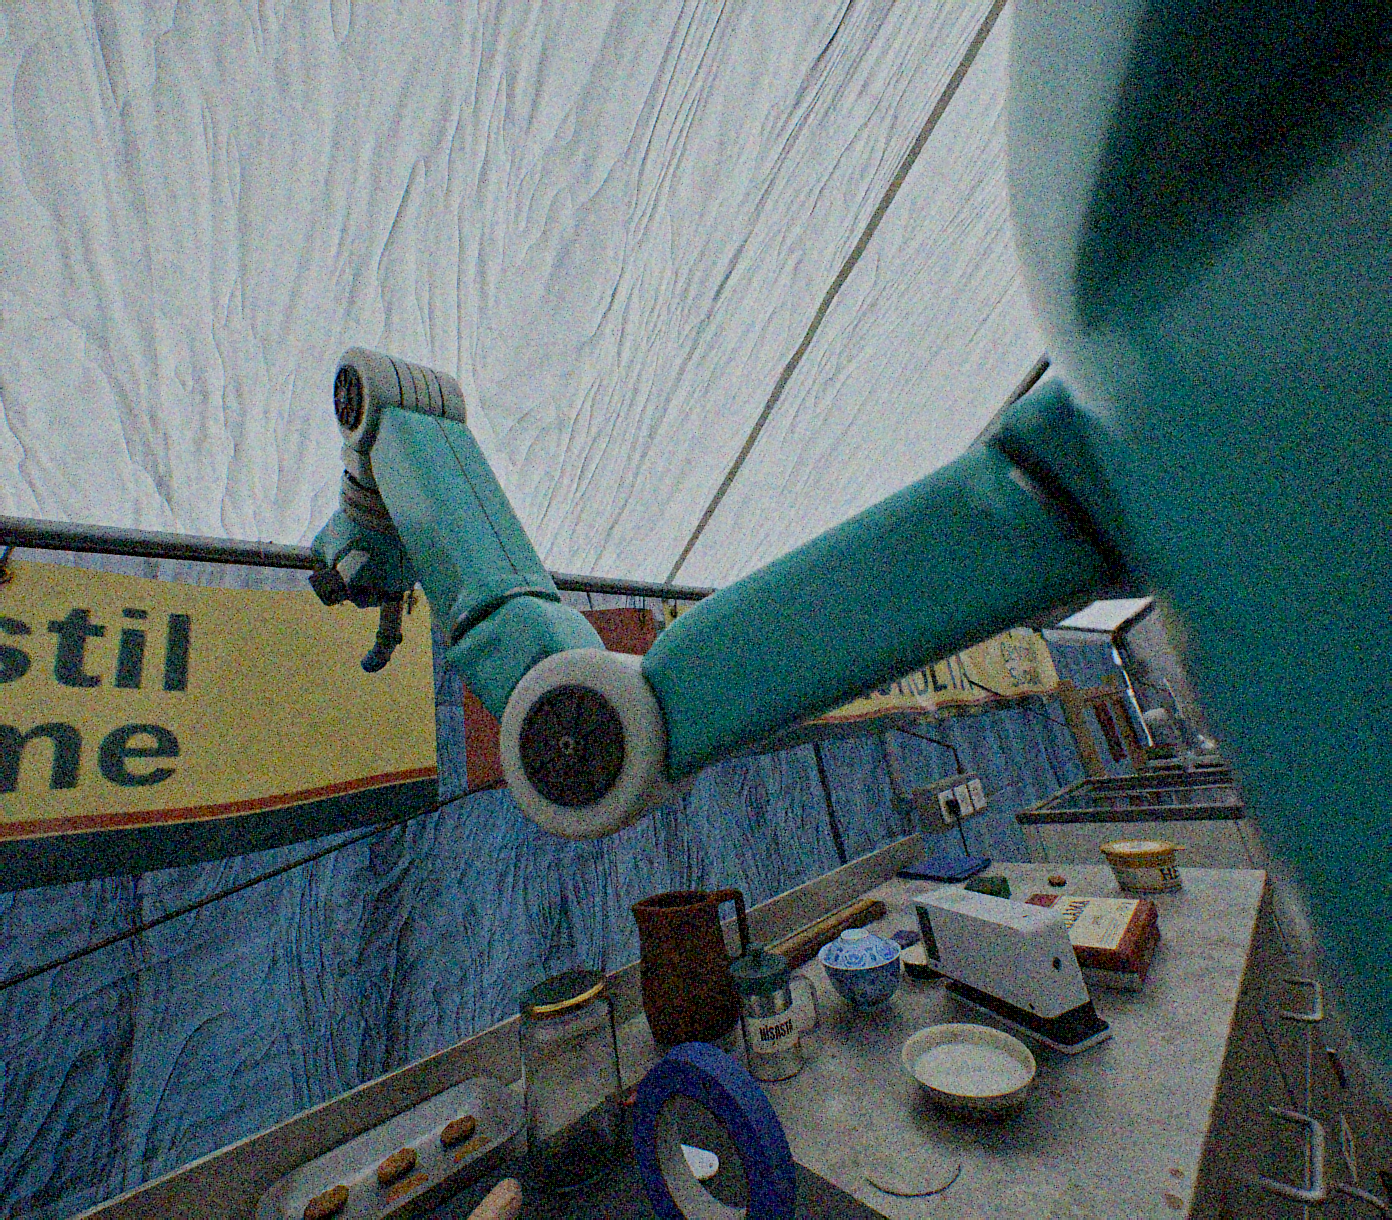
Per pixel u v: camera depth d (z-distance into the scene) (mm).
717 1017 629
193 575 804
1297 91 74
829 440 1265
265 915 763
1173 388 99
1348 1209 617
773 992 586
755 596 228
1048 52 94
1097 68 81
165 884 709
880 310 1057
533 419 899
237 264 618
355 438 345
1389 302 72
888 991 654
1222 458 93
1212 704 109
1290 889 102
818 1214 369
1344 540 79
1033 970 534
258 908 760
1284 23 68
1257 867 1270
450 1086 618
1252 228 84
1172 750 3046
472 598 285
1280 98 76
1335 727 83
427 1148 556
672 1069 371
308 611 830
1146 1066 487
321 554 397
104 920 673
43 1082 611
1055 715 3106
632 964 796
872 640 209
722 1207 360
